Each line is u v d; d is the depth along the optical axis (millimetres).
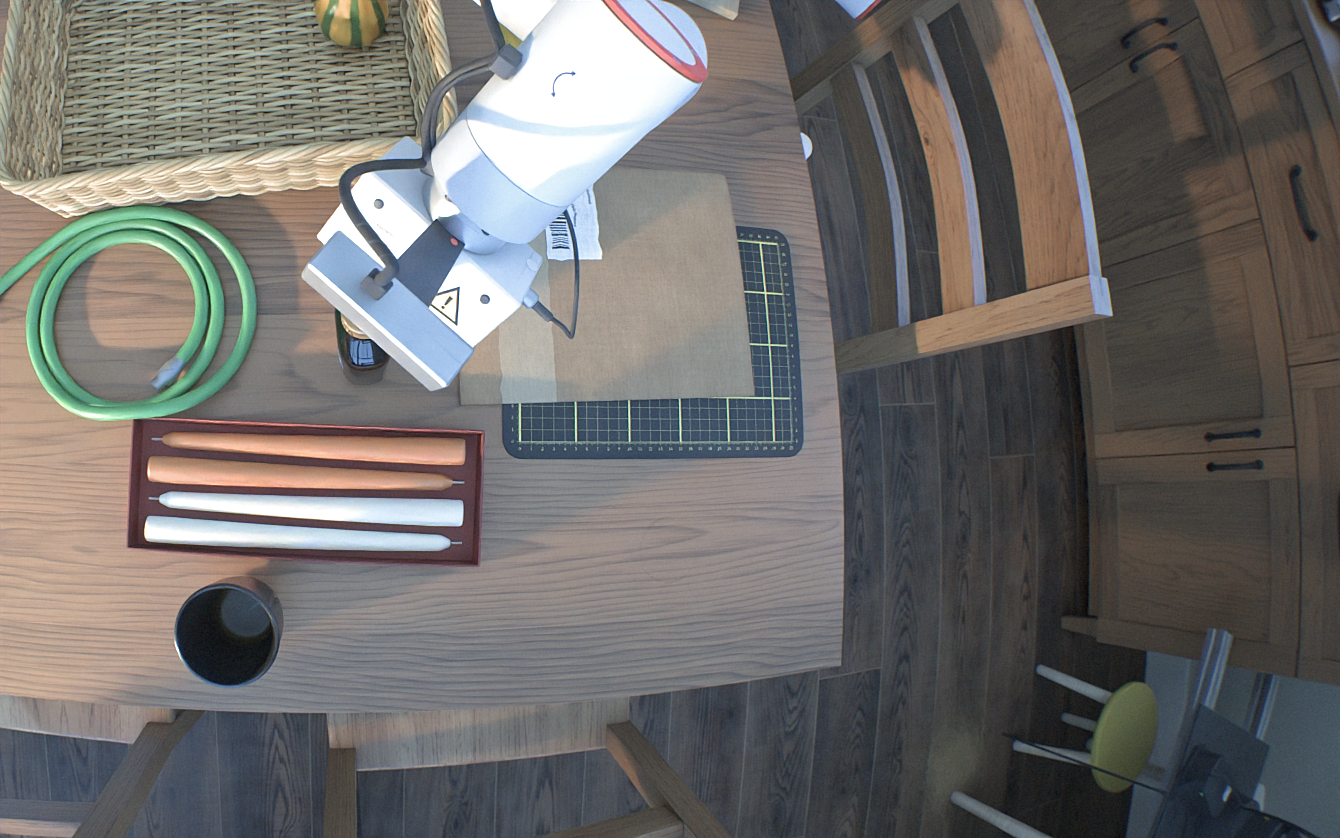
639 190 624
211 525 578
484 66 335
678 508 595
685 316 609
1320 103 596
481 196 366
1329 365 635
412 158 426
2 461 607
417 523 578
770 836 1250
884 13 636
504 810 1274
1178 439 972
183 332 619
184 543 579
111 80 644
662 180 625
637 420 602
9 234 632
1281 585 708
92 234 619
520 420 604
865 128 709
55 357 607
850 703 1282
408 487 585
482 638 585
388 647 585
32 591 593
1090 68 1117
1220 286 864
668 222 619
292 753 1295
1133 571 1073
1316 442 660
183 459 585
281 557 571
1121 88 1042
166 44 647
